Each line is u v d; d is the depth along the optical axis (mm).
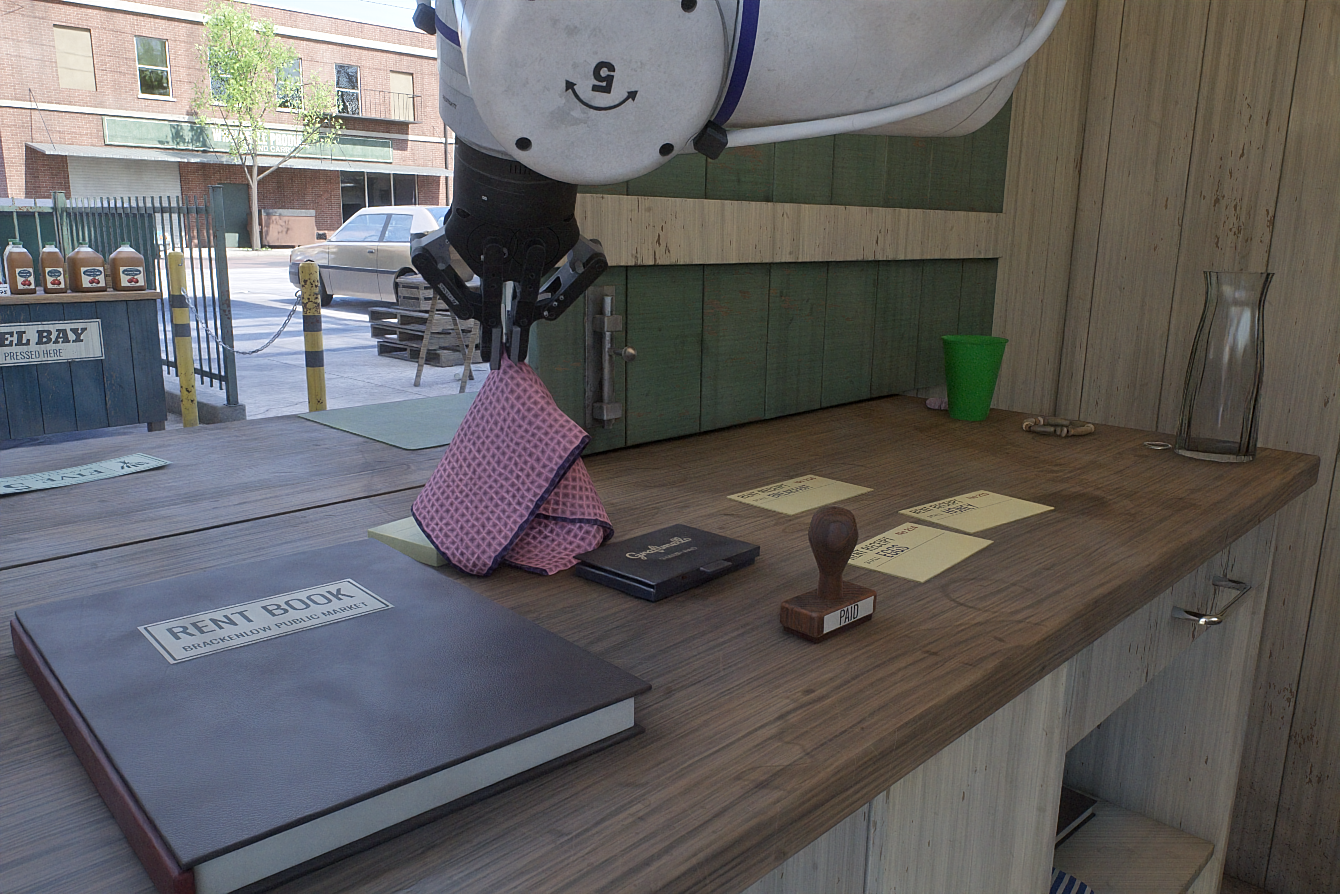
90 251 5034
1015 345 1781
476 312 659
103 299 5017
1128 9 1755
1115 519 862
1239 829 1828
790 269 1240
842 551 596
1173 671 1253
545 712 453
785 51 411
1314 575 1684
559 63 362
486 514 686
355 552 666
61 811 413
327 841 383
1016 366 1798
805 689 534
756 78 417
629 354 992
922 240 1430
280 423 1202
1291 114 1610
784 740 480
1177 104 1723
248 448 1069
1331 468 1644
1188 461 1087
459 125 548
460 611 568
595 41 360
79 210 6949
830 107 439
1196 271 1741
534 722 443
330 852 384
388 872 378
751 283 1190
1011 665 586
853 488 943
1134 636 842
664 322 1094
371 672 489
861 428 1235
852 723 498
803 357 1290
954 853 831
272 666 494
